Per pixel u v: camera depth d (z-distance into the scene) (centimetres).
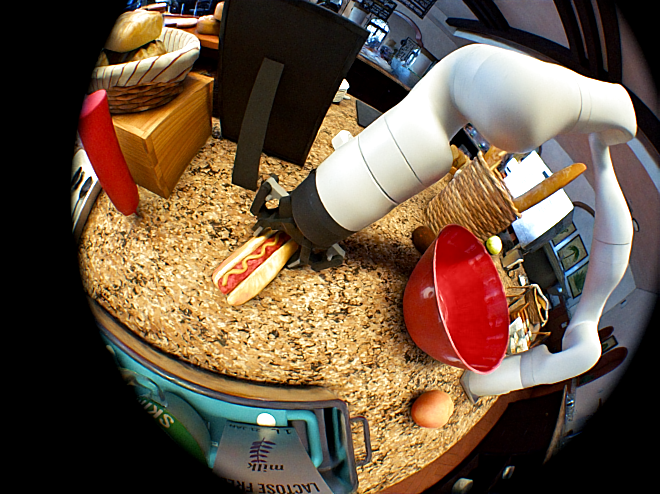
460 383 26.8
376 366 23.3
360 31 17.9
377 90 241.6
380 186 13.1
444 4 427.1
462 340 30.1
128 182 8.1
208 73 36.8
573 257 313.9
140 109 8.7
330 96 26.2
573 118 8.2
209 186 24.2
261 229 21.3
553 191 31.1
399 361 25.7
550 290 92.2
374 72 219.0
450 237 37.1
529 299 71.3
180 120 16.2
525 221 76.4
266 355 16.4
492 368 17.1
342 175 13.5
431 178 12.7
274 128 31.1
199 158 24.9
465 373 28.3
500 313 29.5
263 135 25.3
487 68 8.2
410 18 589.3
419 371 25.8
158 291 10.4
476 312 34.2
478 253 38.3
